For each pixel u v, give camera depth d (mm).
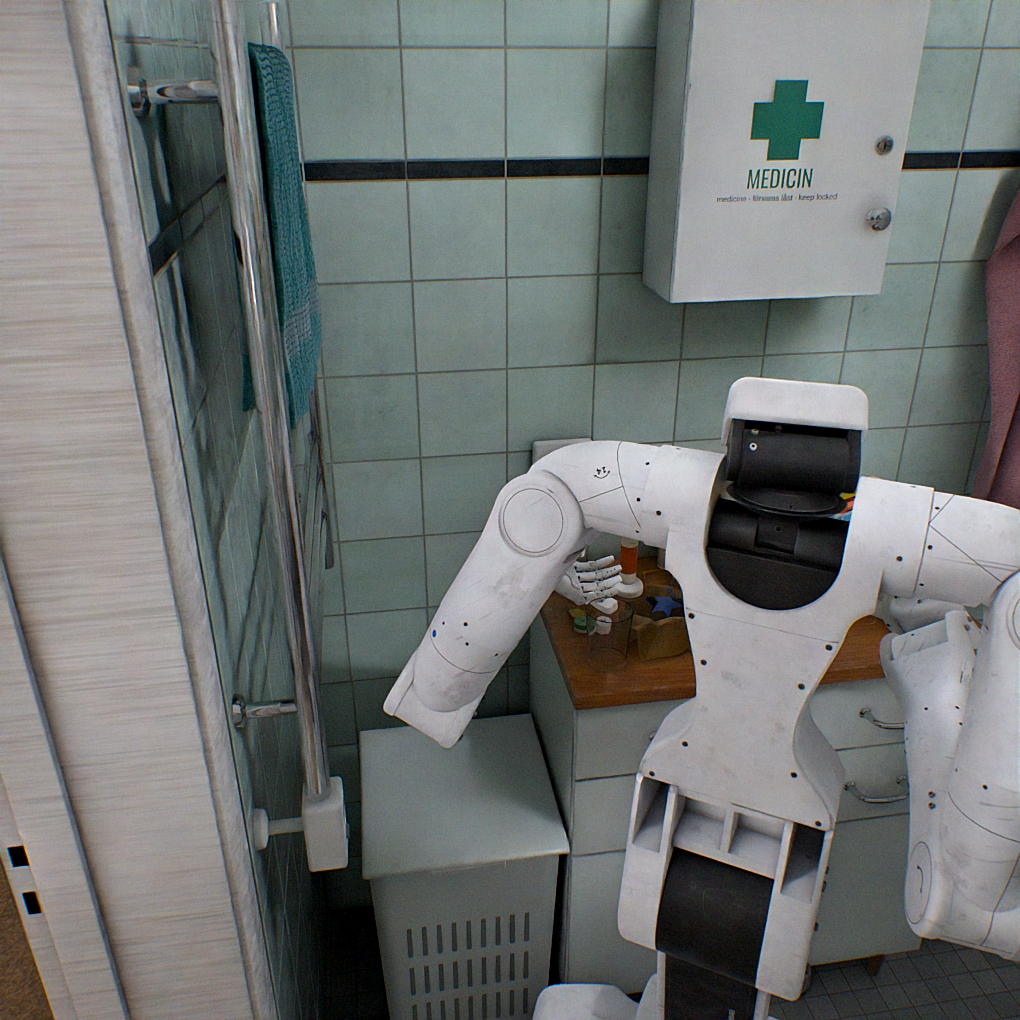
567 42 1353
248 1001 1012
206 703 848
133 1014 992
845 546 809
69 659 795
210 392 998
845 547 809
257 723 1169
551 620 1558
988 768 754
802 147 1321
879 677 1454
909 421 1730
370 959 1927
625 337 1565
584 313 1535
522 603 940
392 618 1731
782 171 1332
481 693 1020
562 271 1499
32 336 675
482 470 1629
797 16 1244
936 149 1512
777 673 871
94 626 785
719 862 978
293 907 1409
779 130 1305
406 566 1689
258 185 775
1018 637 756
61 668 797
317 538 1277
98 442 717
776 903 920
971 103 1490
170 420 763
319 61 1311
